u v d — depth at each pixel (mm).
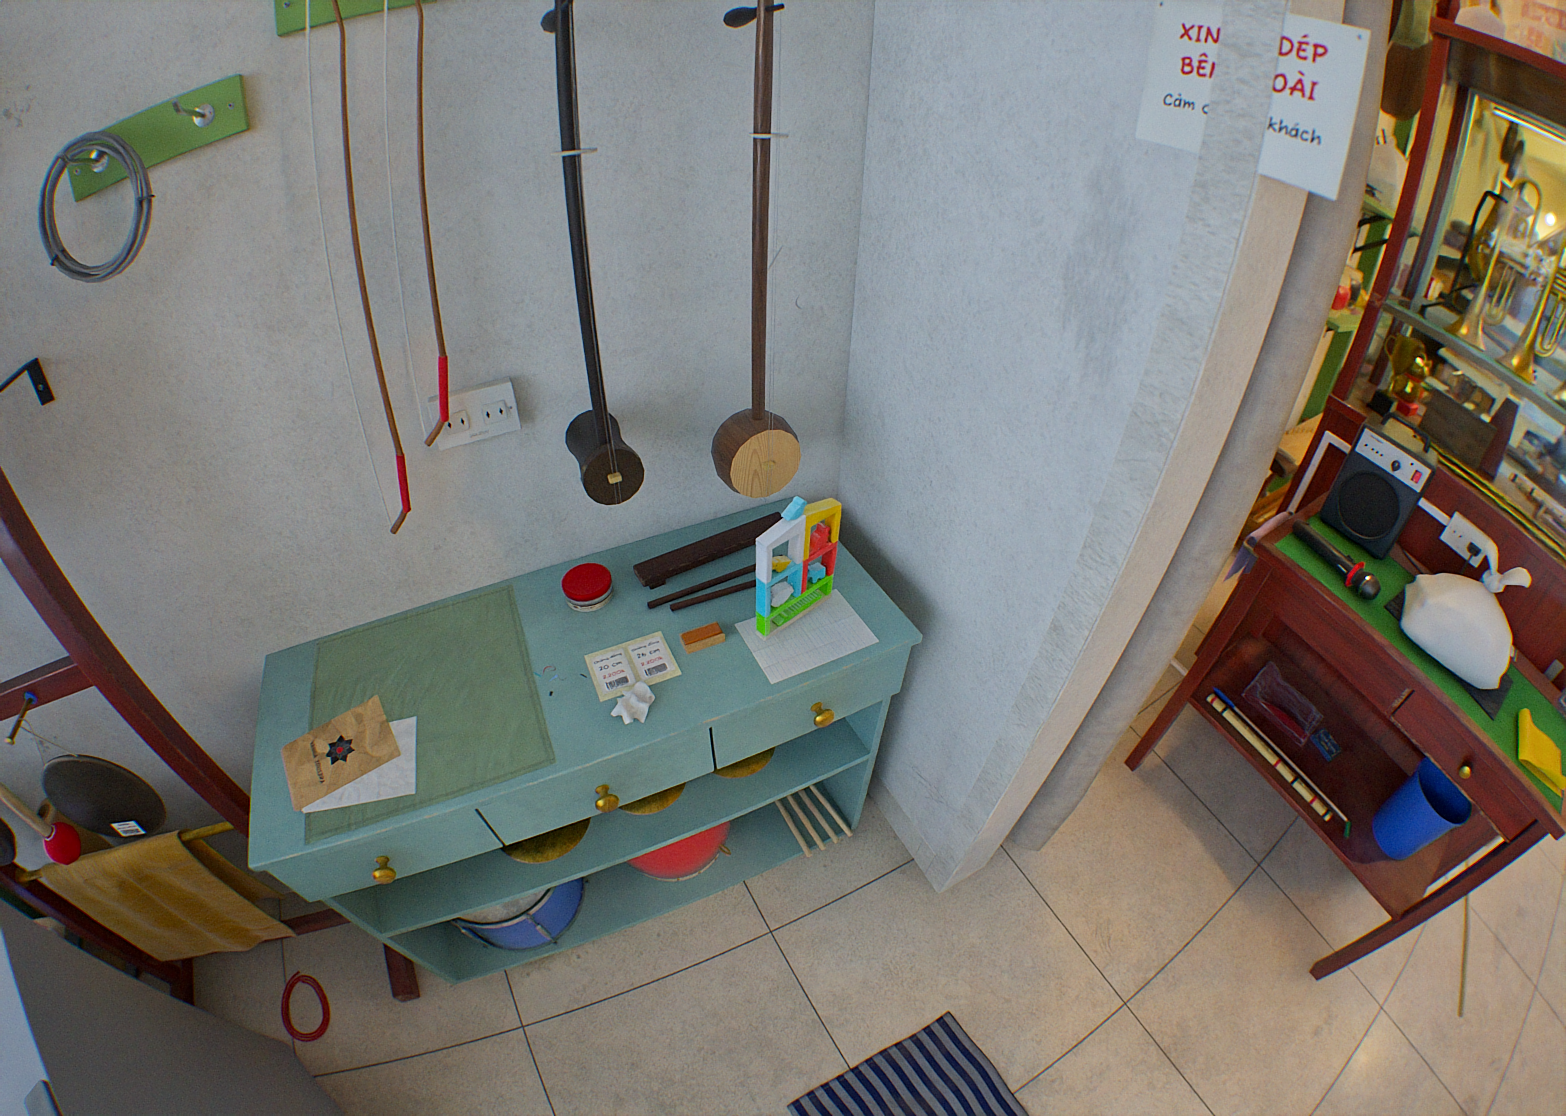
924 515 1003
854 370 1064
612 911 1196
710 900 1305
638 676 855
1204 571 804
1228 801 1474
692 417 995
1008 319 714
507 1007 1053
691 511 1109
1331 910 1162
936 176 731
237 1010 867
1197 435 576
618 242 768
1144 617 904
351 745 715
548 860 958
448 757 727
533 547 989
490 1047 976
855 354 1045
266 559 745
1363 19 321
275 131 459
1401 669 815
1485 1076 621
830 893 1330
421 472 816
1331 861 1275
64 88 255
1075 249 589
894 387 974
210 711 805
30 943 321
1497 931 937
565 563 1031
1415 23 817
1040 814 1304
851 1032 1077
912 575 1087
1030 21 505
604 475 785
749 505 1166
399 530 846
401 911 842
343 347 622
